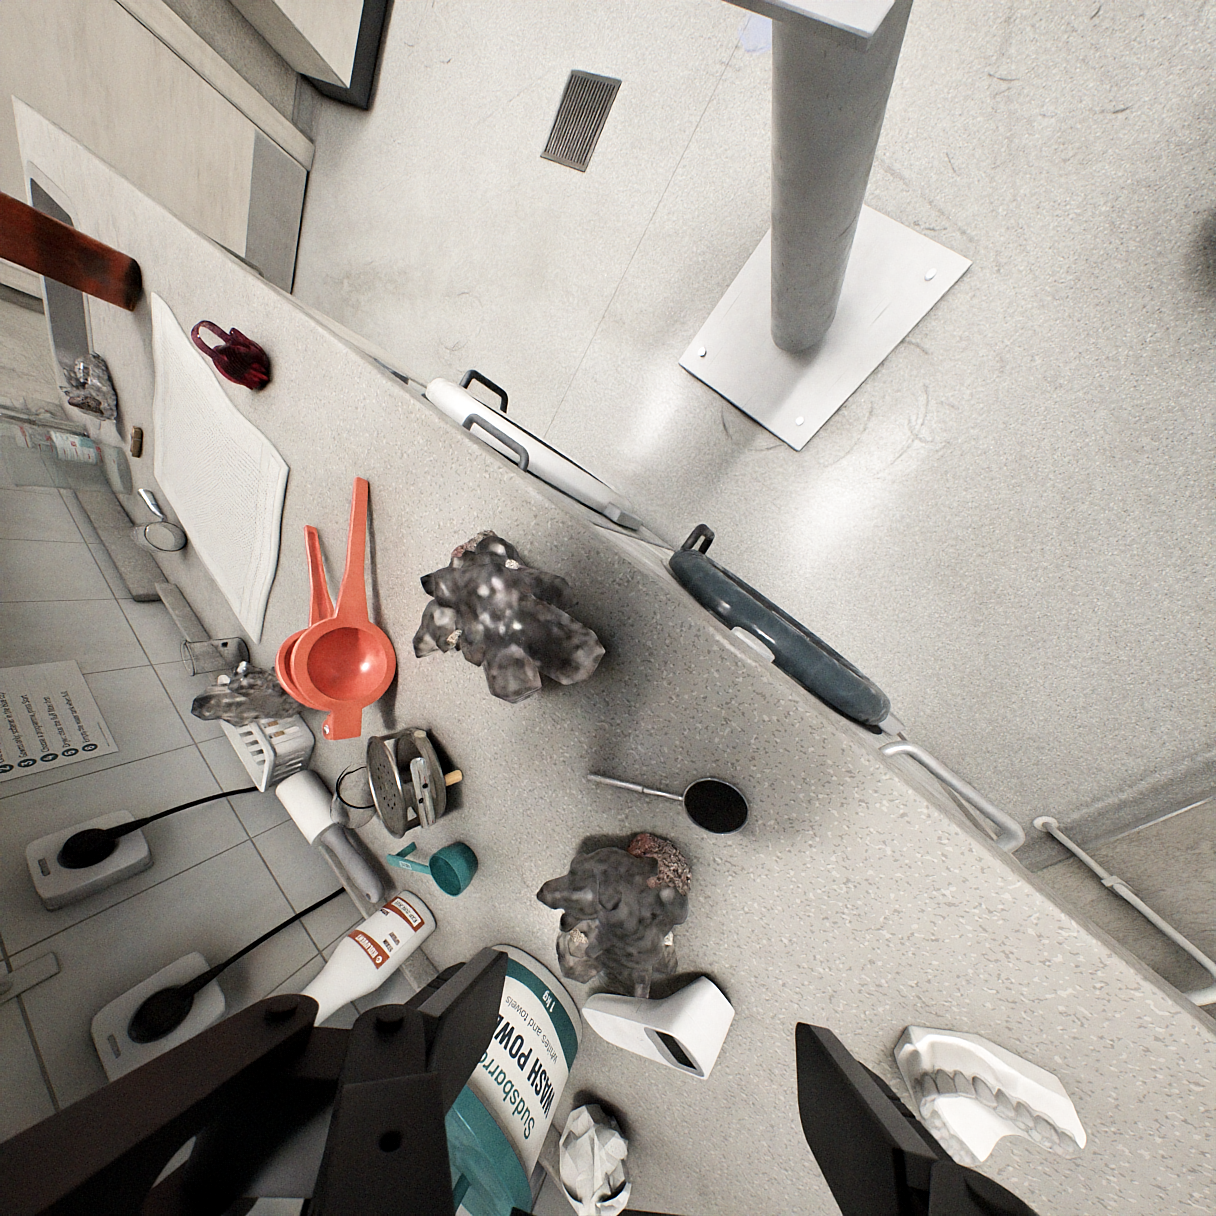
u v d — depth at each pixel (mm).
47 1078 285
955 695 823
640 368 1011
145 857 398
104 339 614
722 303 870
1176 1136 143
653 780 237
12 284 1176
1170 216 548
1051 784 768
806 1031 77
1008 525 722
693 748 218
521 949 352
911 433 766
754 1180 268
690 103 821
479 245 1170
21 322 1147
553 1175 371
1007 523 722
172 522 613
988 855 158
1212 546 599
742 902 223
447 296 1274
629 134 895
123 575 651
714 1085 267
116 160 1169
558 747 271
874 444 801
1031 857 775
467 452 255
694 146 836
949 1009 177
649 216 916
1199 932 515
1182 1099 140
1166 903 563
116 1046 297
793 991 219
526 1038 283
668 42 814
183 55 1123
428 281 1301
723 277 869
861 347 764
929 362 727
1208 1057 134
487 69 1032
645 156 889
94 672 527
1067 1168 165
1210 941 500
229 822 487
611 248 977
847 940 196
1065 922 149
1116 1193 157
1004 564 737
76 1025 310
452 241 1216
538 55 956
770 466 911
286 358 342
